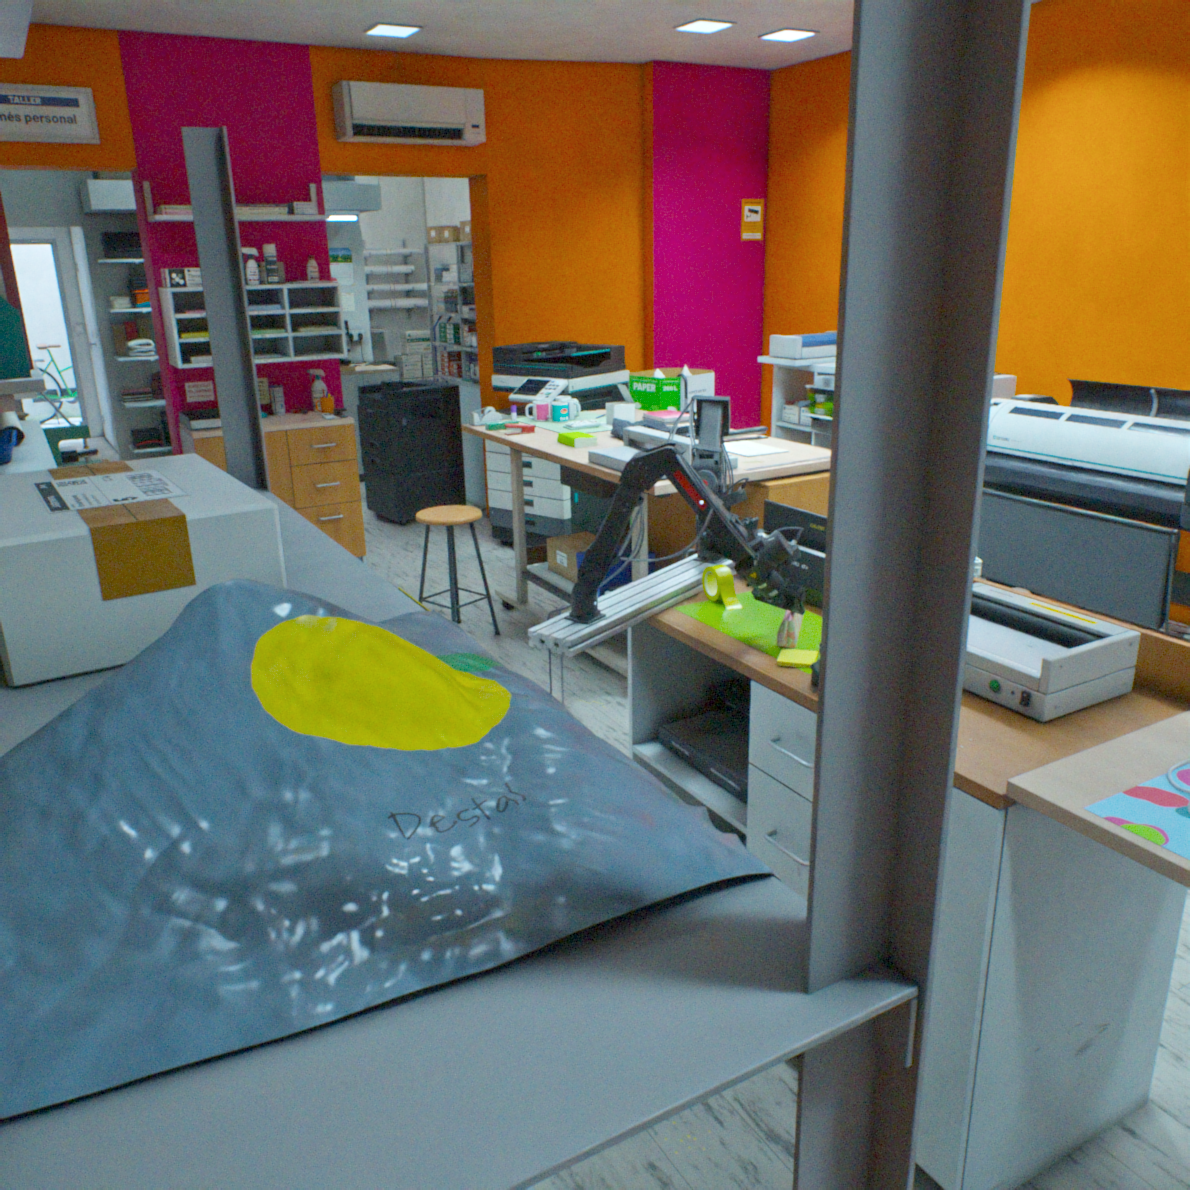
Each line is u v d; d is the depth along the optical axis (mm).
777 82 6707
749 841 2262
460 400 7595
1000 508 4711
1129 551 4192
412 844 378
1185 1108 2165
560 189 6487
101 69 5202
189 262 5635
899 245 243
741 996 301
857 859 296
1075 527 4390
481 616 5255
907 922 305
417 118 5834
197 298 5695
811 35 5656
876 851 299
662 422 5051
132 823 376
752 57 6310
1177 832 1445
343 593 678
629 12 5078
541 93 6287
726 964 315
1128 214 4827
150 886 346
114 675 433
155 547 552
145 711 416
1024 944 1767
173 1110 265
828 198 6490
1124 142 4784
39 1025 288
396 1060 280
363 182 11818
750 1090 2237
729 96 6638
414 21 5165
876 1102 333
